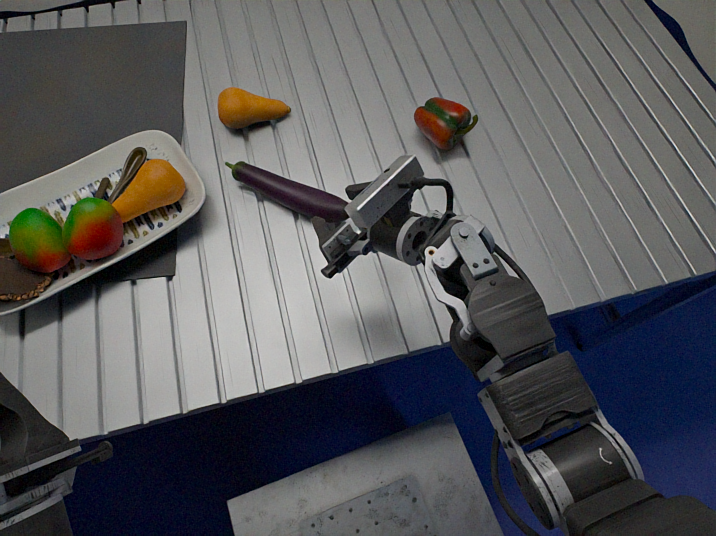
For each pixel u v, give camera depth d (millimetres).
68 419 581
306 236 697
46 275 632
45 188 685
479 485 820
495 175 751
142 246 634
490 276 393
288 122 789
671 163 768
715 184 752
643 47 883
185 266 672
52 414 583
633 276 680
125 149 715
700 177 757
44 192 685
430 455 840
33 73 819
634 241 704
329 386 1350
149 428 1292
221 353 620
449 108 714
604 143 783
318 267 676
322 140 774
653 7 2083
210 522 1199
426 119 726
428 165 757
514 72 850
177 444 1276
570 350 1410
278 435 1291
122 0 1004
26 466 300
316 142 772
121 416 584
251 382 604
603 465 341
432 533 779
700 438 1310
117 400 592
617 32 899
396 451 841
